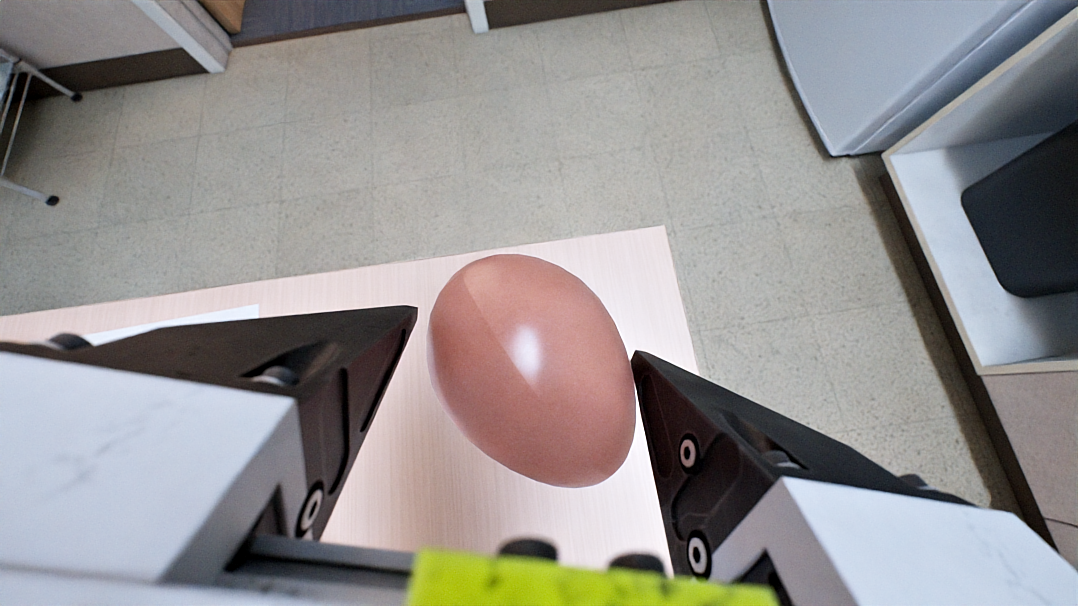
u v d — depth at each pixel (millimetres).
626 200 1160
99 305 358
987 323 865
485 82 1304
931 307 1030
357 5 1429
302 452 53
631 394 108
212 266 1170
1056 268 777
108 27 1195
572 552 285
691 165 1180
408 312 104
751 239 1107
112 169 1286
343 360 65
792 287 1063
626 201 1159
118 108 1355
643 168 1186
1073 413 702
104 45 1245
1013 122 911
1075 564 731
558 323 95
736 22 1319
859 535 50
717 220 1128
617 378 102
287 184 1235
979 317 870
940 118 854
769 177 1156
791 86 1239
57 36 1200
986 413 937
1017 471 890
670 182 1168
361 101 1309
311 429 54
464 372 94
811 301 1050
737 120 1215
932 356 996
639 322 328
